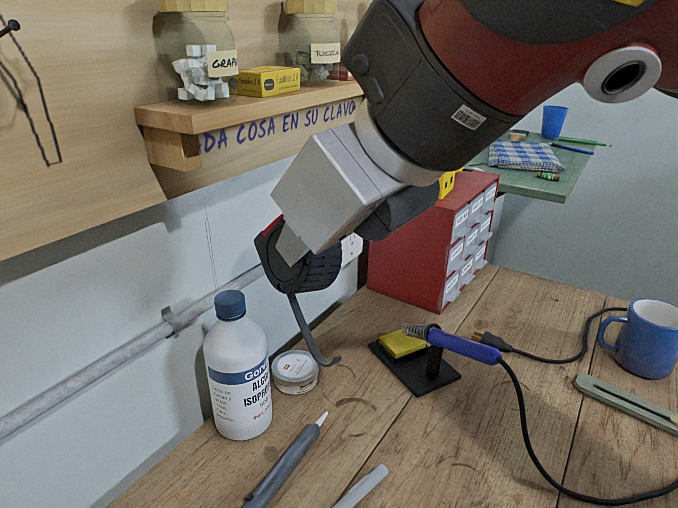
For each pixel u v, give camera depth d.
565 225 1.800
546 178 1.082
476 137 0.246
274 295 0.679
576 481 0.504
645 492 0.490
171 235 0.487
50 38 0.313
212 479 0.504
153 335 0.483
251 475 0.510
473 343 0.536
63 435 0.438
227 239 0.562
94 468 0.480
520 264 1.967
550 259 1.886
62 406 0.429
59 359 0.415
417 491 0.494
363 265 0.912
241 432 0.541
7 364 0.376
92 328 0.436
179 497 0.484
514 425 0.576
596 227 1.739
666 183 1.557
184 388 0.567
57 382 0.419
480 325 0.765
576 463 0.525
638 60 0.206
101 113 0.358
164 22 0.383
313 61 0.474
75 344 0.425
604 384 0.627
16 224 0.327
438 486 0.499
